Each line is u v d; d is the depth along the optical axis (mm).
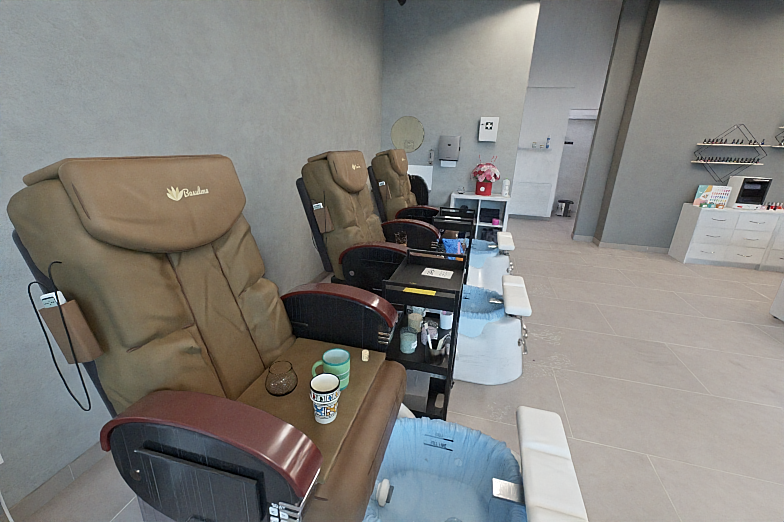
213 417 738
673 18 4315
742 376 2356
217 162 1159
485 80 4581
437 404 1784
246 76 2227
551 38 6146
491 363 2153
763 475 1639
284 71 2618
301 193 2172
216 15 1943
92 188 789
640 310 3265
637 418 1947
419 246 2683
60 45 1277
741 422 1953
